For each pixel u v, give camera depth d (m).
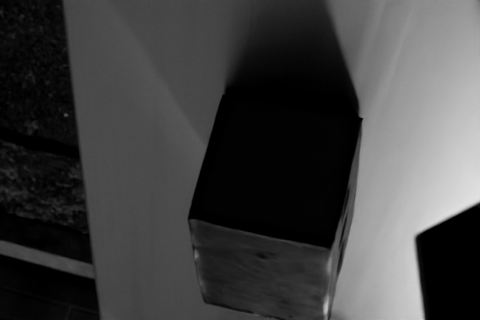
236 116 0.401
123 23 0.385
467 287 0.051
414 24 0.346
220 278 0.421
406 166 0.421
